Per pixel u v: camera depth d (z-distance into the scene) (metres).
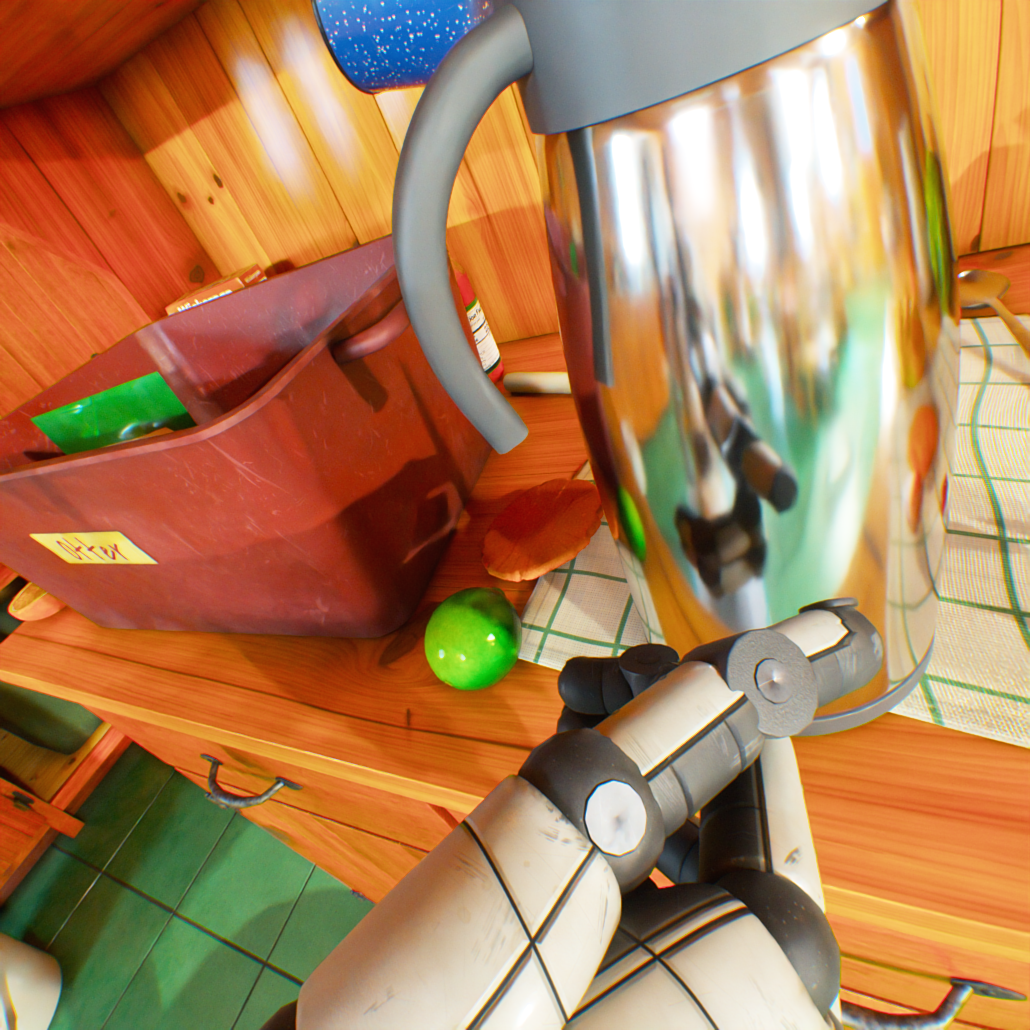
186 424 0.414
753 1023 0.086
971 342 0.399
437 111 0.135
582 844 0.101
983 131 0.429
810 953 0.096
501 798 0.111
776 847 0.113
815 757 0.241
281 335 0.583
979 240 0.476
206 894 1.288
